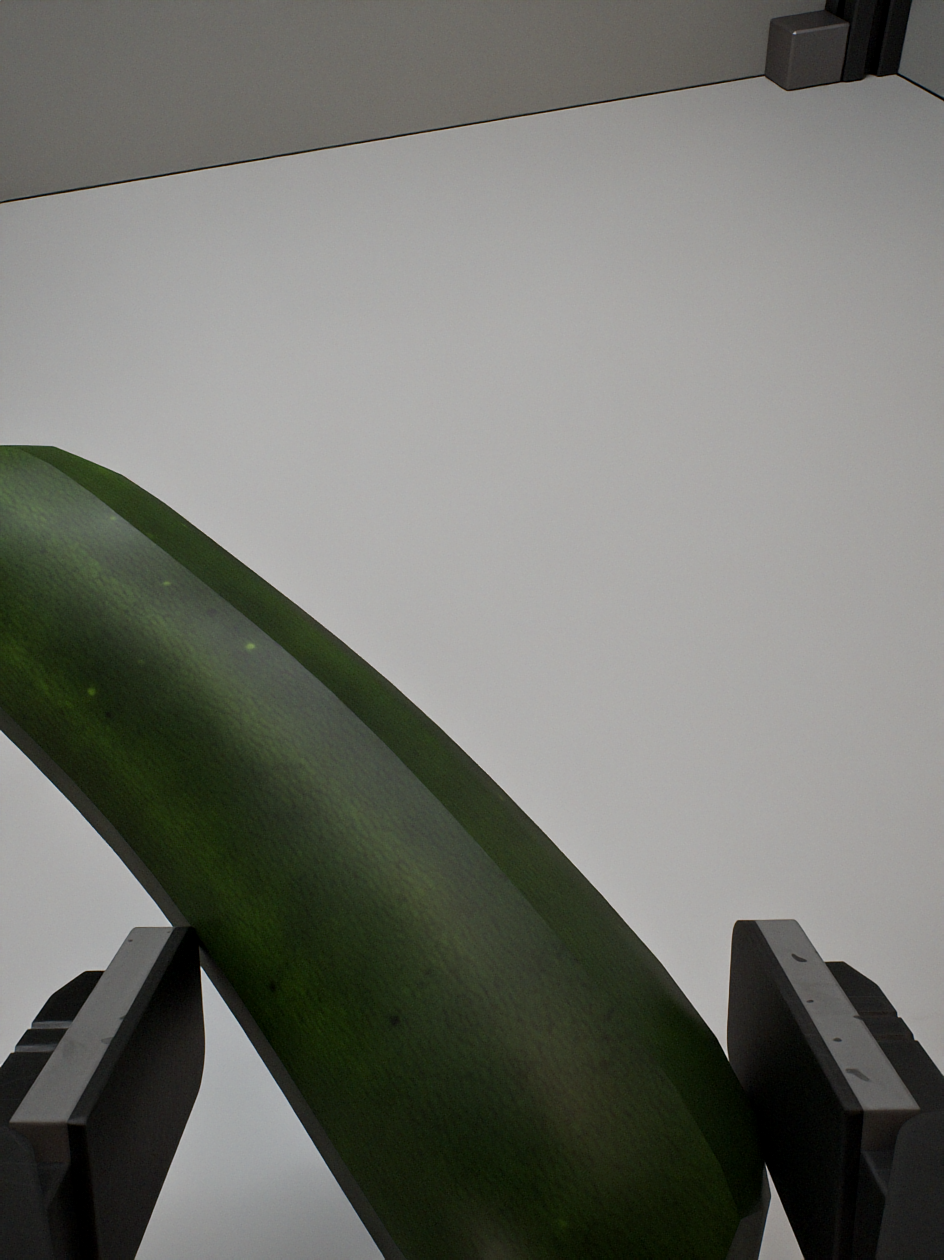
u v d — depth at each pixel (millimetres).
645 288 499
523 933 112
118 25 595
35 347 504
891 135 610
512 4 637
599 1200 98
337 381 459
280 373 468
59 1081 93
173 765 125
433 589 355
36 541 134
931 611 329
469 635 338
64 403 464
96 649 129
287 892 117
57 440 442
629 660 324
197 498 404
